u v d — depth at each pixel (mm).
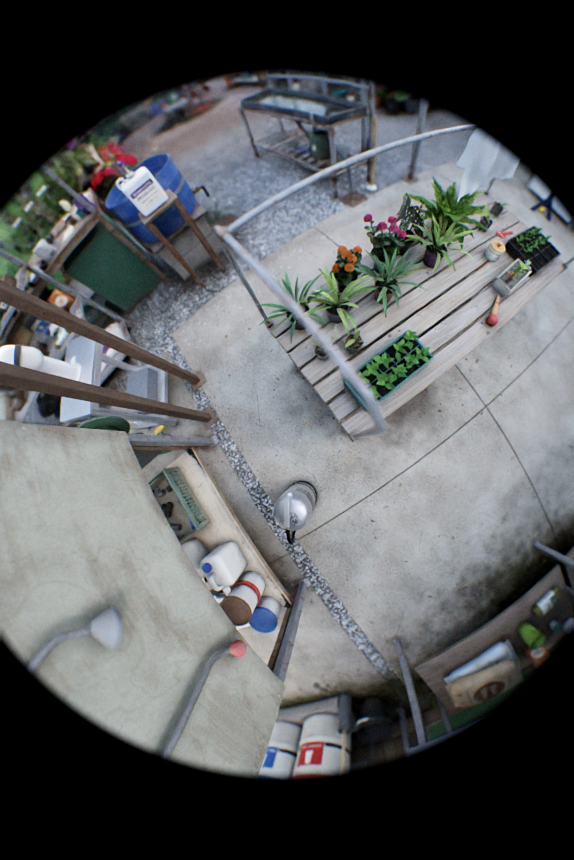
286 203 1561
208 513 1230
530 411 1052
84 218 938
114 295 1581
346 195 1443
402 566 1166
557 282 1005
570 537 884
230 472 1454
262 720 410
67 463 507
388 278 645
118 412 1072
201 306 1624
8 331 1060
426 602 1103
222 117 2064
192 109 2408
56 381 544
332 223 1446
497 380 1121
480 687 622
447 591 1081
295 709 1149
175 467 1267
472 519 1096
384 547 1203
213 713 349
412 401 1239
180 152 2101
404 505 1201
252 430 1444
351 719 997
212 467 1487
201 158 1935
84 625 305
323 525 1296
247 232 1613
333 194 1433
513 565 988
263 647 1298
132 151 2593
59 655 222
